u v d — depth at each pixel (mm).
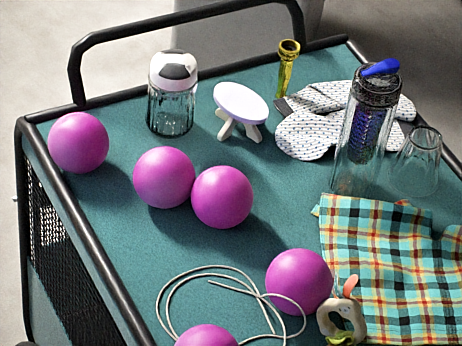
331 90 1846
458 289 1584
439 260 1624
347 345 1489
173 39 3002
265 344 1503
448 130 3005
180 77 1658
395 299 1575
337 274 1462
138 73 3035
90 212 1632
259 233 1637
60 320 1913
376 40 3239
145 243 1602
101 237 1601
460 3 3403
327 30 3247
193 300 1541
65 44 3087
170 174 1589
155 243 1604
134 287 1546
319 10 3120
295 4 1897
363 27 3274
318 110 1814
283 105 1816
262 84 1863
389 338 1528
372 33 3259
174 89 1670
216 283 1562
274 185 1707
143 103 1802
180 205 1659
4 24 3119
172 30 2988
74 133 1620
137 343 1519
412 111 1827
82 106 1772
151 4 3247
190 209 1656
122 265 1570
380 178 1740
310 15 2904
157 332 1498
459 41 3275
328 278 1501
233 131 1779
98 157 1641
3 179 2721
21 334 2418
